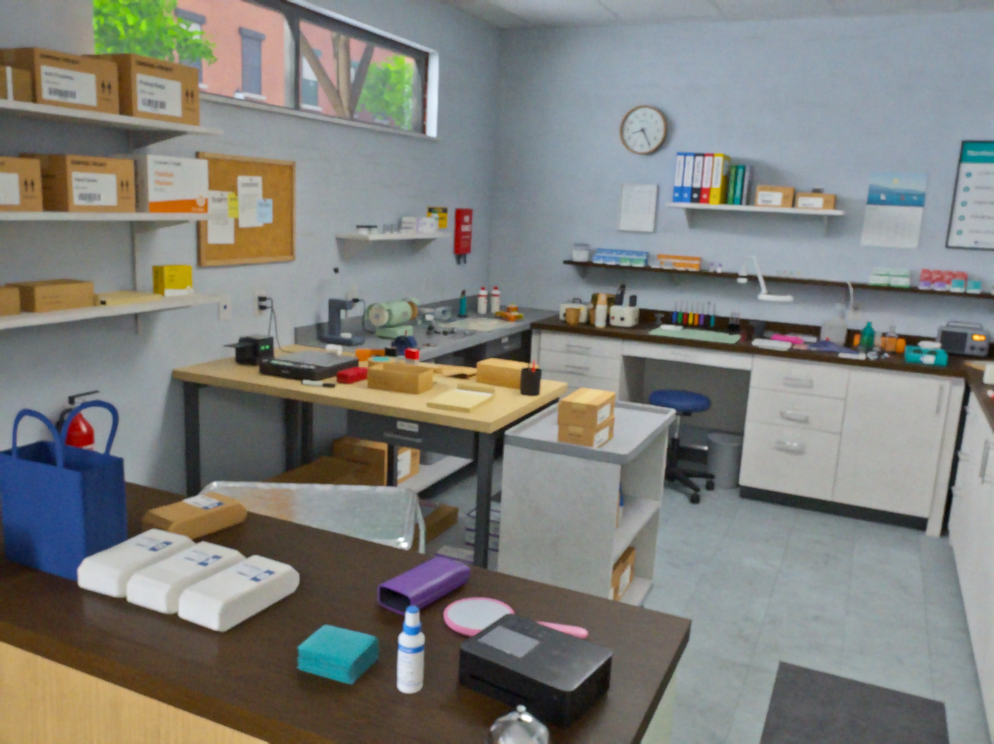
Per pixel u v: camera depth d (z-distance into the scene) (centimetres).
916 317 485.8
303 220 397.9
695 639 324.9
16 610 132.5
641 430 303.7
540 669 113.3
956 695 295.5
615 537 294.6
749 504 478.7
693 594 362.9
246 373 333.2
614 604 144.8
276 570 139.8
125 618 131.8
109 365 306.8
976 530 338.8
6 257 265.4
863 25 472.9
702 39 509.4
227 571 138.4
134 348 316.2
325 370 327.5
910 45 465.0
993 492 311.3
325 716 109.8
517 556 287.6
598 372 505.6
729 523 447.9
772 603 358.3
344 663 117.2
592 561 276.1
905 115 471.5
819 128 490.7
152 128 284.8
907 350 463.1
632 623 138.5
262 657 122.8
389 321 426.0
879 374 441.2
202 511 163.4
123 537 147.9
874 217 486.0
